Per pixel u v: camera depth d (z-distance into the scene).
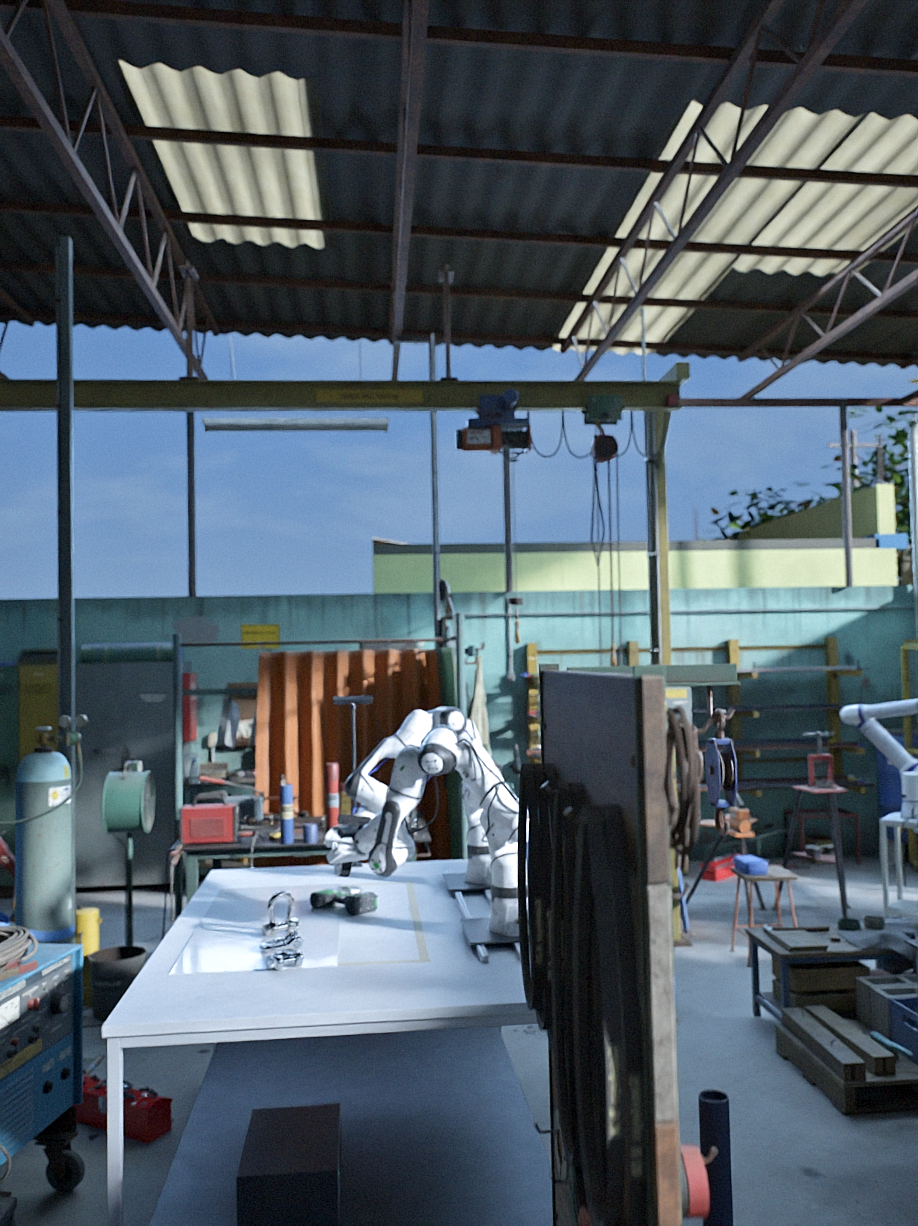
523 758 8.788
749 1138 3.797
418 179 6.194
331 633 8.703
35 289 8.148
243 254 7.349
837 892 7.619
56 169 6.145
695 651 8.952
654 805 0.936
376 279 7.760
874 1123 3.901
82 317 8.641
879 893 7.565
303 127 5.563
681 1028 4.916
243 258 7.412
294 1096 3.698
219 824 5.317
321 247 7.178
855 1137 3.792
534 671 8.744
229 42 4.873
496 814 3.216
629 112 5.343
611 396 5.900
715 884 7.954
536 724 8.725
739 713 8.742
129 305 8.552
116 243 5.435
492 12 4.574
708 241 6.945
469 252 7.283
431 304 8.349
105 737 8.079
